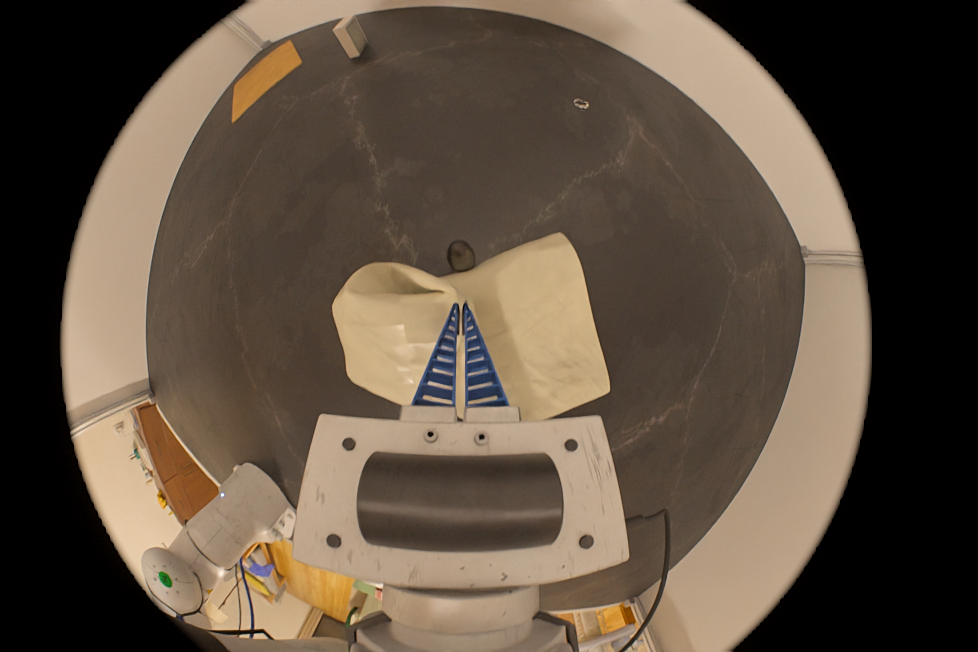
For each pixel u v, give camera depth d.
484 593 0.055
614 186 0.242
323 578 1.563
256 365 0.303
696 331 0.265
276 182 0.256
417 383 0.228
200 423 0.343
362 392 0.299
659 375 0.278
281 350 0.296
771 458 0.248
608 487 0.083
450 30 0.192
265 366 0.302
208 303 0.292
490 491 0.070
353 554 0.064
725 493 0.316
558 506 0.066
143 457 0.433
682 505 0.318
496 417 0.124
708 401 0.280
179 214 0.263
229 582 1.129
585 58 0.193
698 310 0.260
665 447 0.296
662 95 0.192
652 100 0.200
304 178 0.255
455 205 0.258
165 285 0.294
